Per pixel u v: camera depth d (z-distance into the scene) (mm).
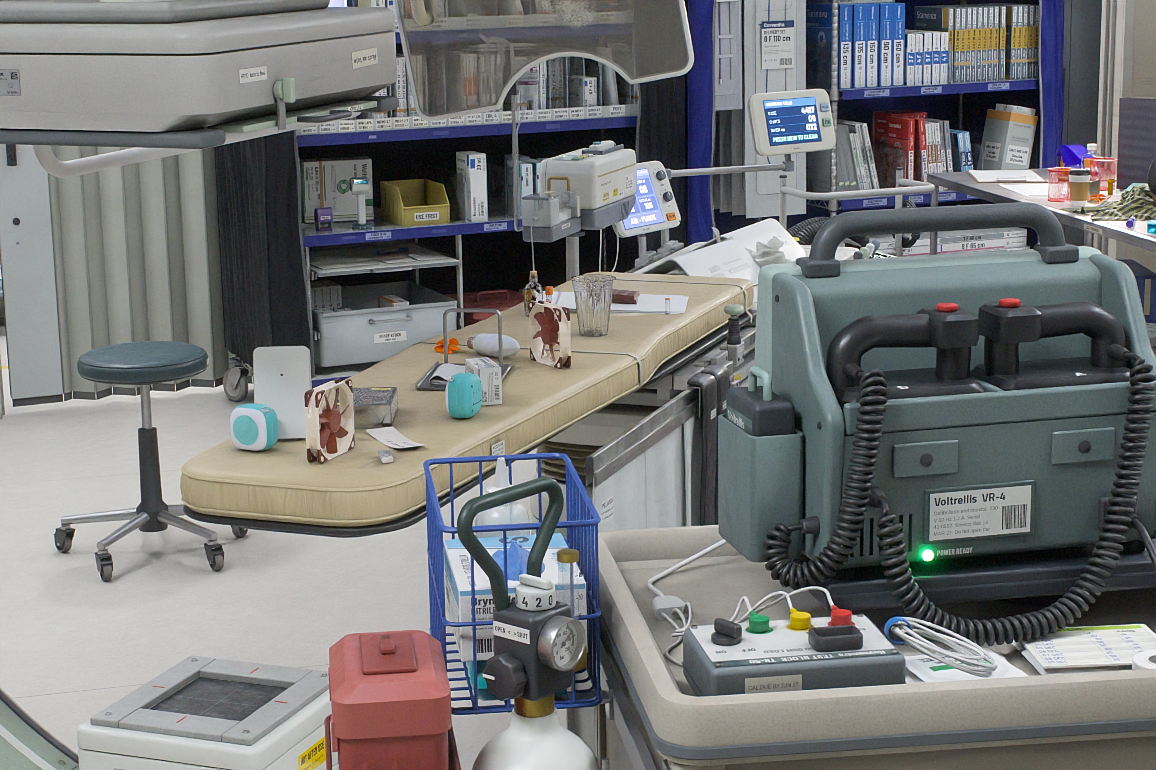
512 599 1865
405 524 3437
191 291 7991
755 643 1728
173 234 7898
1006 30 8355
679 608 1946
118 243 7816
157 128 2794
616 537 2101
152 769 3180
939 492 1847
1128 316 1931
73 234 7751
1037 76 8415
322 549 6027
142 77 2786
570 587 1858
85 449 7224
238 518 3467
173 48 2761
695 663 1727
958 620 1812
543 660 1751
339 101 3212
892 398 1837
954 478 1852
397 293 7984
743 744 1652
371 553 5981
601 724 2104
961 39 8230
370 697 1707
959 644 1811
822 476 1828
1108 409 1875
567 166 5532
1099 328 1906
